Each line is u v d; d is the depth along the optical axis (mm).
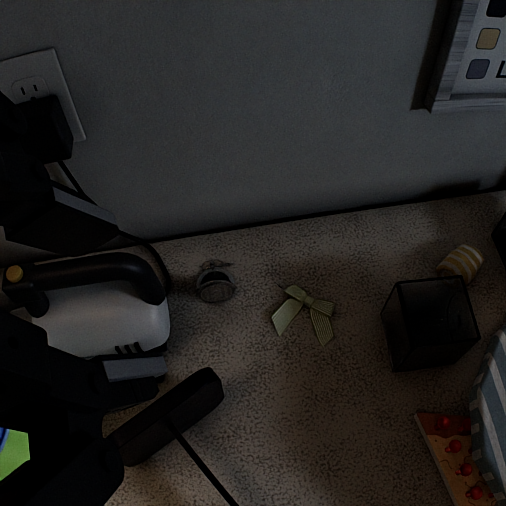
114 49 374
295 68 428
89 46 366
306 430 466
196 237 603
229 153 512
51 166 474
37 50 355
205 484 437
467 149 570
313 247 590
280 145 514
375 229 603
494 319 525
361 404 479
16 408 99
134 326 440
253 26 381
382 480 432
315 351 514
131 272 396
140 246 597
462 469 404
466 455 427
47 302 431
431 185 625
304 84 446
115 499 426
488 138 556
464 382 485
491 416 356
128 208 558
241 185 560
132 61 389
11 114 116
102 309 436
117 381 121
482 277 558
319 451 453
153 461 450
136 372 125
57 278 385
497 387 370
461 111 480
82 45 363
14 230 128
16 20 325
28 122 375
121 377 116
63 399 90
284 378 498
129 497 428
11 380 77
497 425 351
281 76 434
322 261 578
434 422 450
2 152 107
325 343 518
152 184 531
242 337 526
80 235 148
